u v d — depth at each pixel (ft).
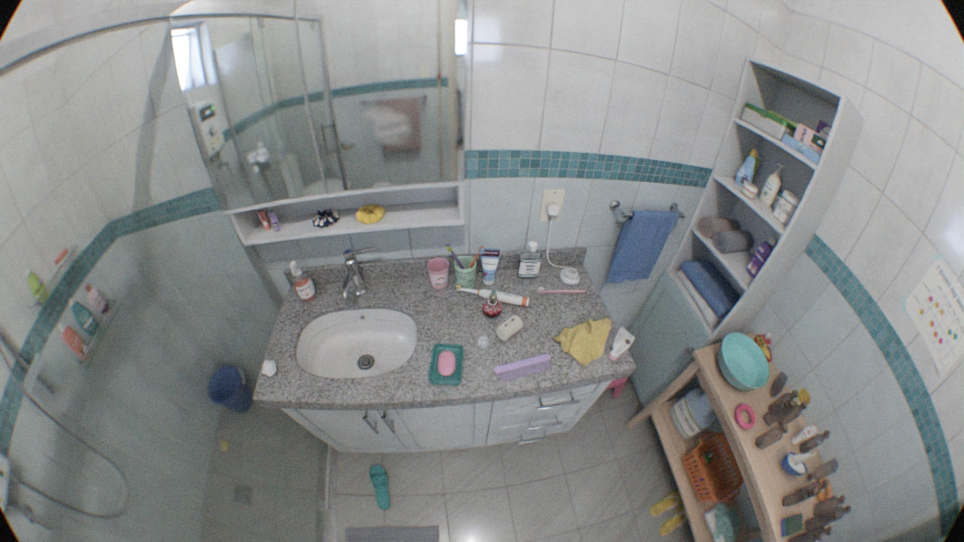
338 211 2.767
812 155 1.570
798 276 2.425
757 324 3.146
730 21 1.668
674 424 3.922
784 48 1.719
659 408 4.169
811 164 1.576
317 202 2.686
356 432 3.255
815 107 1.642
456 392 2.454
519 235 3.397
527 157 2.745
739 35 1.762
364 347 3.319
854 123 1.082
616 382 4.690
